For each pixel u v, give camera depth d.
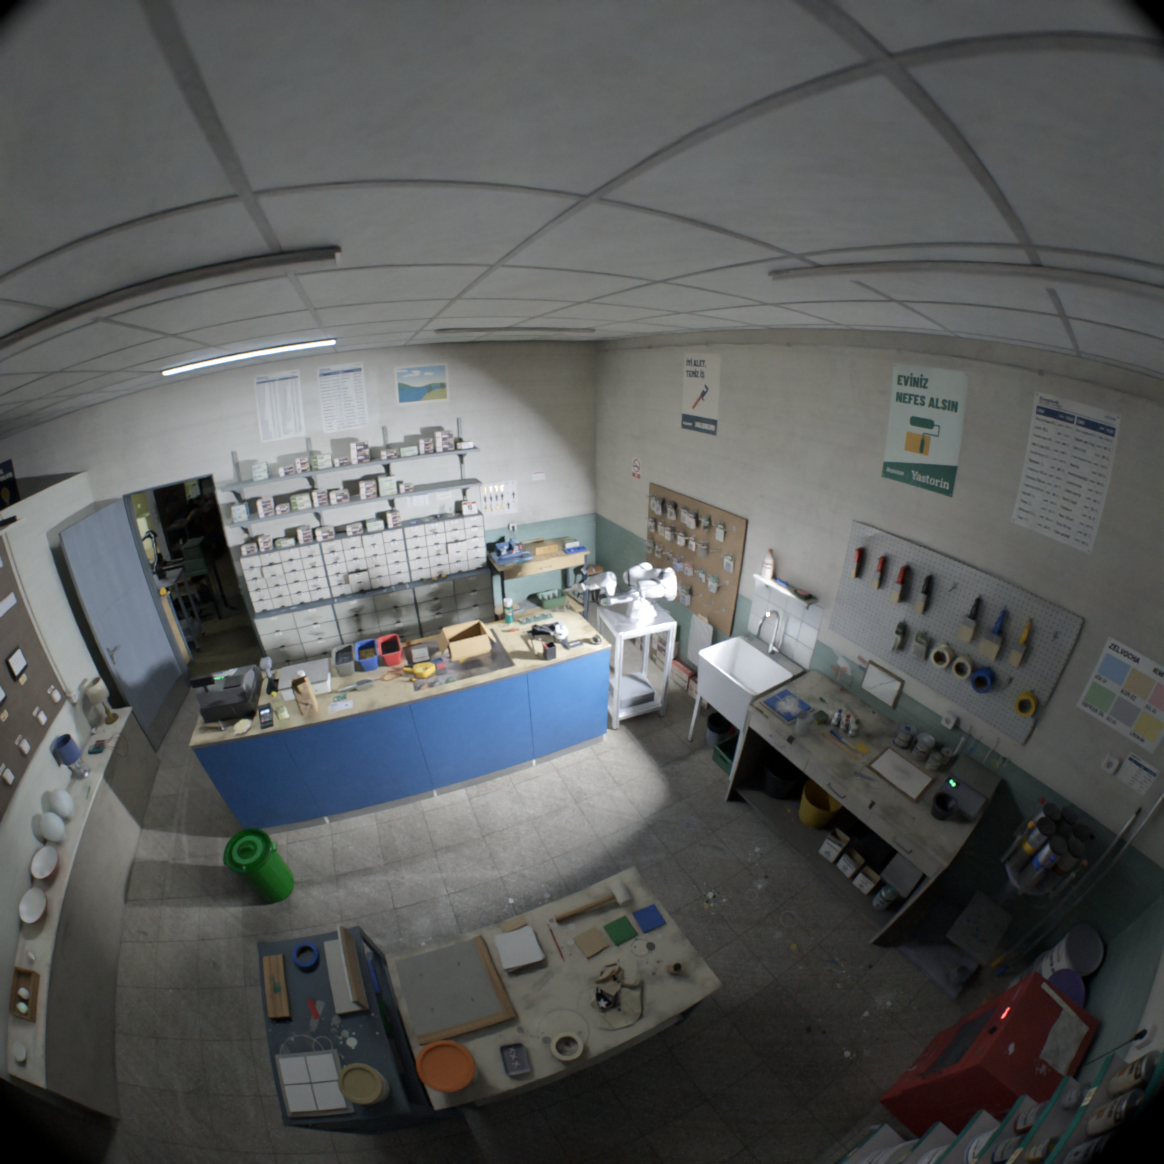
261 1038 1.103
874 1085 0.883
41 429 2.148
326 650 3.918
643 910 1.484
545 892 2.212
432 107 0.351
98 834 1.537
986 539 1.582
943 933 1.509
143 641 2.922
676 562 3.785
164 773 2.581
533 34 0.238
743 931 1.896
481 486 4.422
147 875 1.733
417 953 1.278
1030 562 1.387
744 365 2.773
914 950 1.485
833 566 2.463
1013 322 0.944
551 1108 1.065
